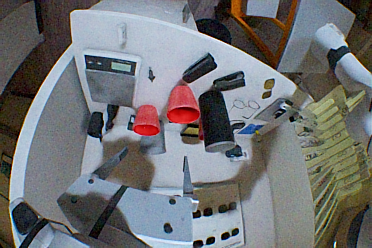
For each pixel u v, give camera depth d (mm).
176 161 683
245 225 600
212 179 701
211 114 440
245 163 846
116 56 306
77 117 419
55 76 245
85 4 692
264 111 622
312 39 315
